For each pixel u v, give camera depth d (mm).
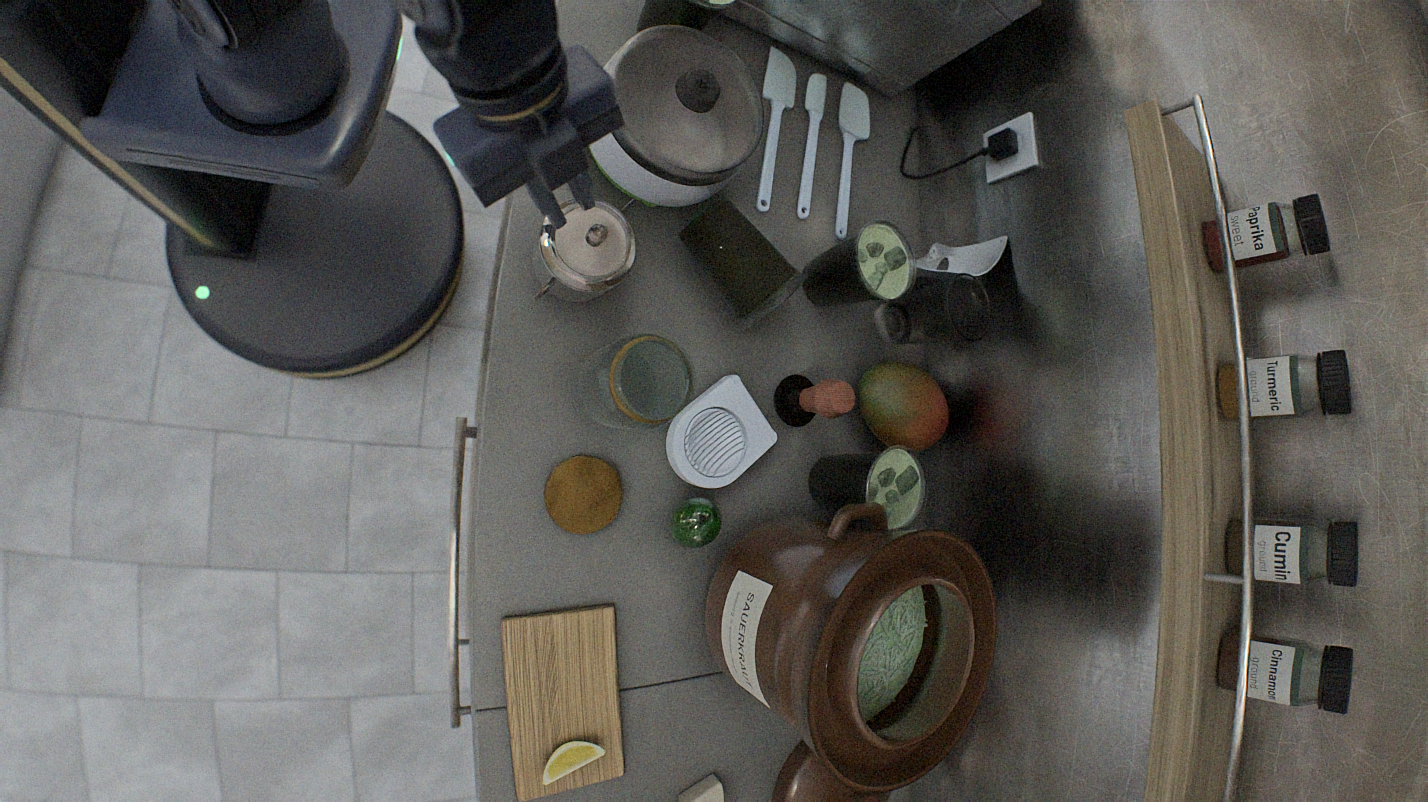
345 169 492
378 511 1044
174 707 702
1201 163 448
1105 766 490
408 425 1111
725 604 501
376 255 915
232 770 741
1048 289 654
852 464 603
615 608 503
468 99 256
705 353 603
